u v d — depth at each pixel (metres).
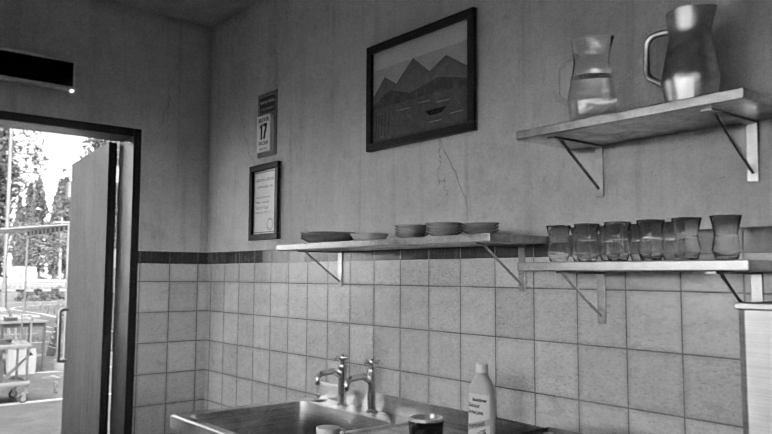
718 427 1.689
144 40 3.637
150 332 3.576
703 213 1.740
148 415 3.549
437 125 2.462
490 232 2.077
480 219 2.297
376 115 2.724
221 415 2.617
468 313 2.317
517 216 2.181
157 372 3.588
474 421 2.041
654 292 1.826
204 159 3.806
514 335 2.167
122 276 3.599
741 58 1.691
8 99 3.233
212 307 3.709
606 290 1.933
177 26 3.752
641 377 1.843
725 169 1.705
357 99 2.837
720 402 1.688
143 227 3.582
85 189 4.091
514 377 2.159
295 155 3.168
